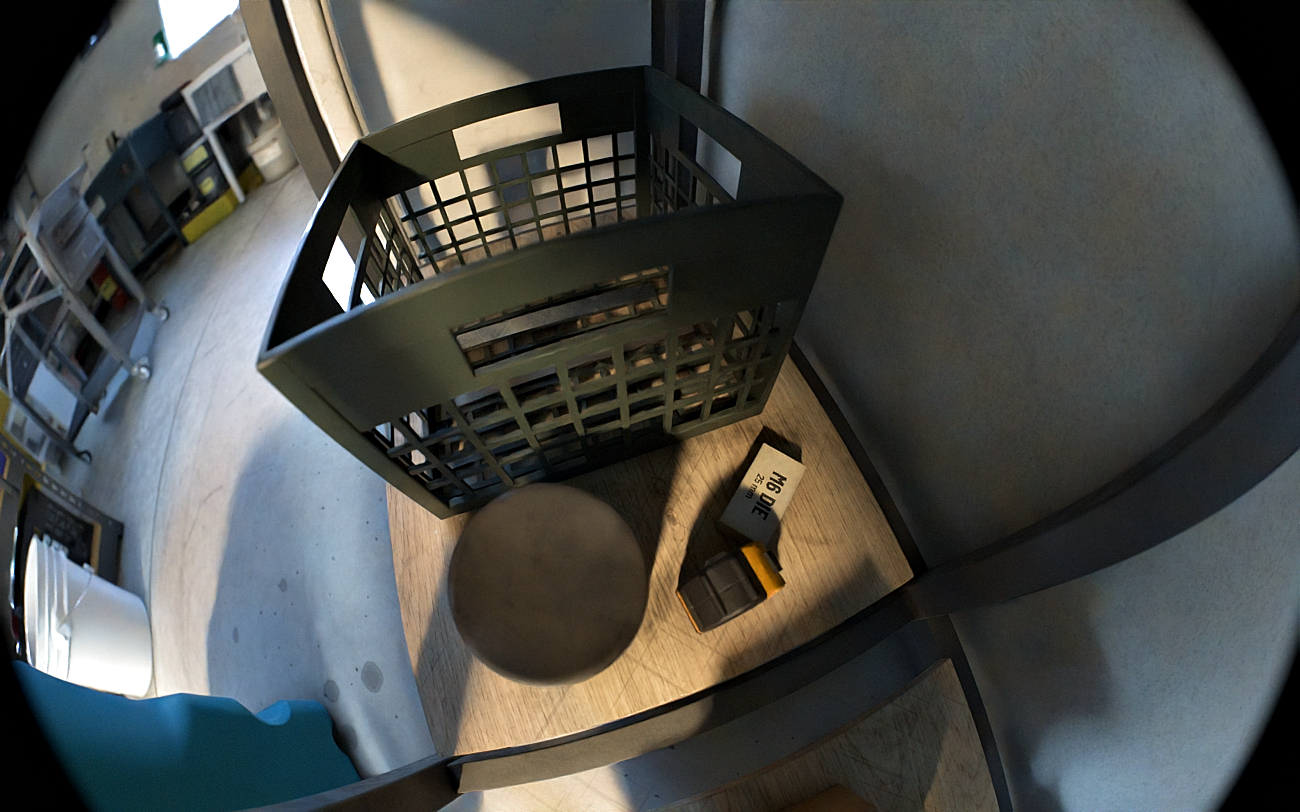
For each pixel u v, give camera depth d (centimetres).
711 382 32.0
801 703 42.3
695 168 34.1
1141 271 10.8
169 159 95.8
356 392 18.9
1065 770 16.1
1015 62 12.0
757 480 34.7
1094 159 10.8
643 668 29.3
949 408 31.3
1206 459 6.2
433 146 33.7
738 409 37.9
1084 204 13.1
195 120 81.0
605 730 28.7
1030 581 18.9
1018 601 25.8
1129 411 14.1
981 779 21.0
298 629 44.0
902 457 39.6
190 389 67.8
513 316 46.5
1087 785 12.5
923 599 31.1
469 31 37.0
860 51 23.3
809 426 39.8
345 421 20.0
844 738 25.5
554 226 56.4
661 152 73.3
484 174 58.5
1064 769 16.3
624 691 28.4
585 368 43.3
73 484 47.7
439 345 19.0
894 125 24.9
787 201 18.9
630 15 42.5
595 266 18.7
